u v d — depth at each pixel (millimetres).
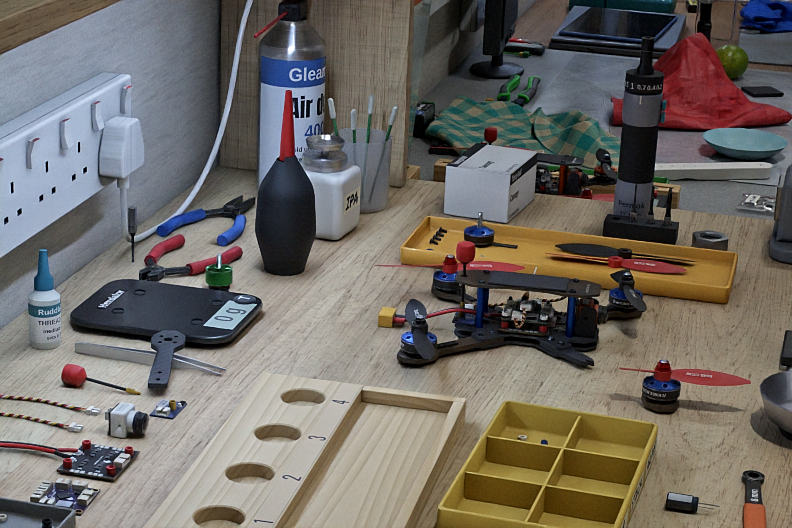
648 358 1422
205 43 1801
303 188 1544
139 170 1670
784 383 1326
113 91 1515
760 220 1778
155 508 1146
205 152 1840
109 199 1609
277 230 1545
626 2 3525
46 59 1446
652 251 1648
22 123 1385
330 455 1212
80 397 1305
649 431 1247
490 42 2852
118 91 1526
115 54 1582
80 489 1160
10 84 1389
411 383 1355
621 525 1111
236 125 1854
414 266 1519
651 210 1695
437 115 2672
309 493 1158
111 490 1167
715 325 1498
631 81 1704
